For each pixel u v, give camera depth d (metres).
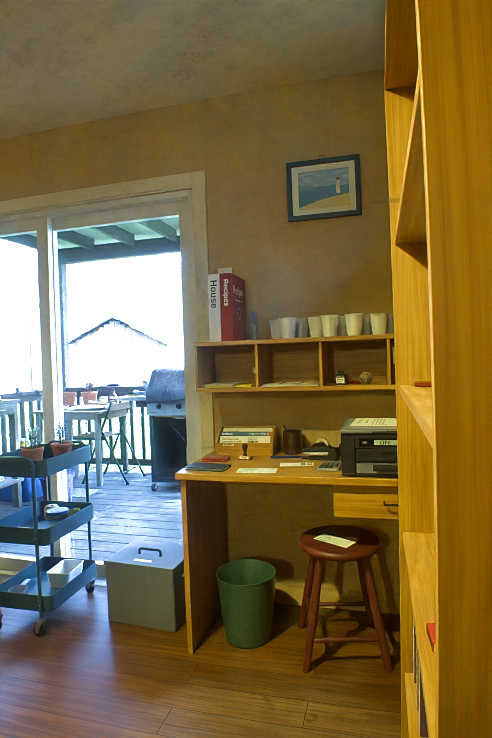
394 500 1.695
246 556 2.330
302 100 2.211
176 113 2.371
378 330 1.985
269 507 2.295
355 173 2.142
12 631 2.096
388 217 2.127
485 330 0.346
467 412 0.350
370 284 2.154
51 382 2.614
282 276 2.254
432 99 0.351
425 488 1.100
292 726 1.500
